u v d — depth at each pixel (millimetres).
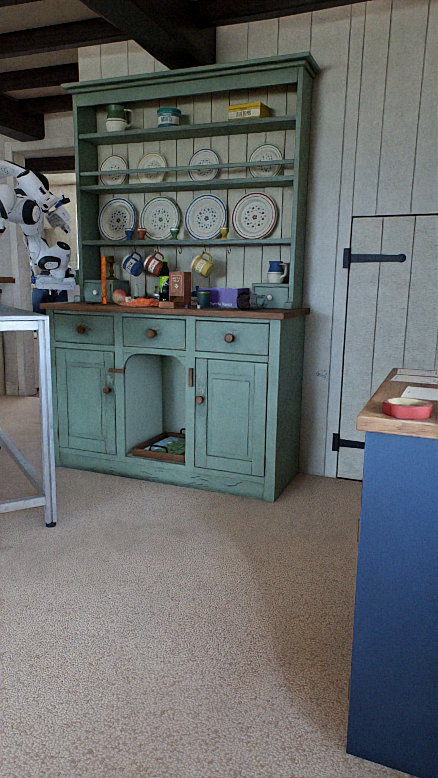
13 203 2388
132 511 2536
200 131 2821
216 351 2635
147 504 2616
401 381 1517
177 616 1760
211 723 1347
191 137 2943
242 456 2687
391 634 1184
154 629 1695
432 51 2507
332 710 1394
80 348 2919
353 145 2690
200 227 3007
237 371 2612
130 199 3157
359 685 1232
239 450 2682
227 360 2624
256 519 2472
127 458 2928
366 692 1228
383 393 1352
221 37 2835
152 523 2416
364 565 1180
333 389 2925
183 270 3110
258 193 2869
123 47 3035
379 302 2767
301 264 2818
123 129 2985
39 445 3499
